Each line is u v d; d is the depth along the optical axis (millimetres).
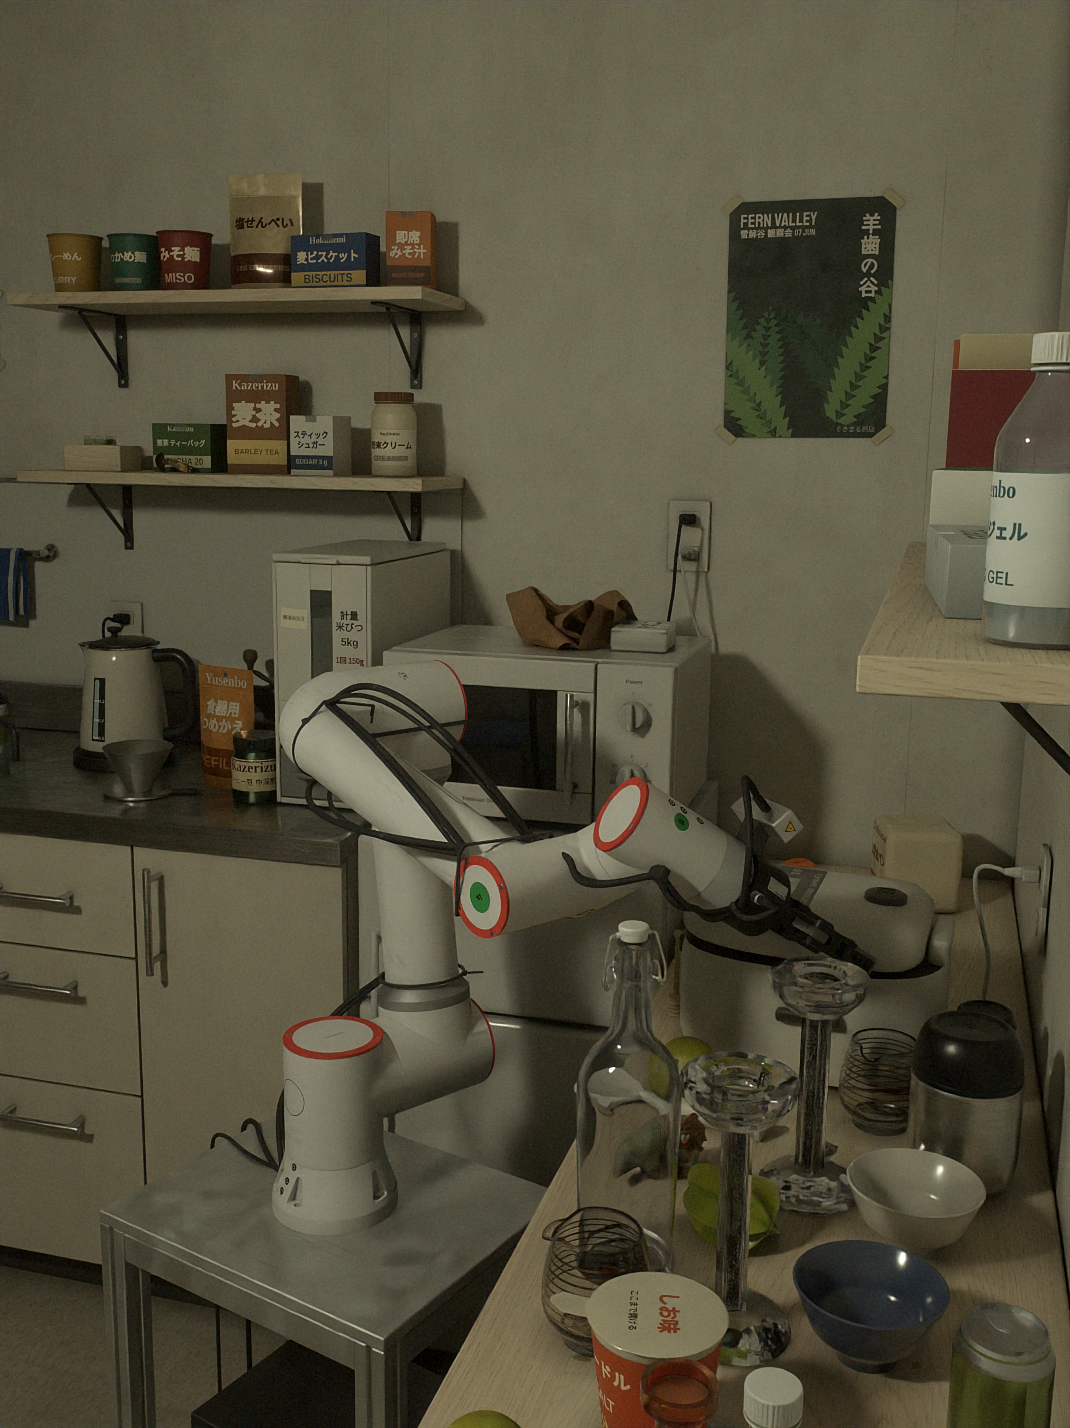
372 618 2146
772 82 2220
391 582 2210
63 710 2762
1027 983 1884
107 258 2591
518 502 2455
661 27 2252
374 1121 1645
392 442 2349
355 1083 1614
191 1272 1593
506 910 1311
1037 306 2171
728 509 2357
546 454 2426
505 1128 2074
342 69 2407
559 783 2056
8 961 2264
